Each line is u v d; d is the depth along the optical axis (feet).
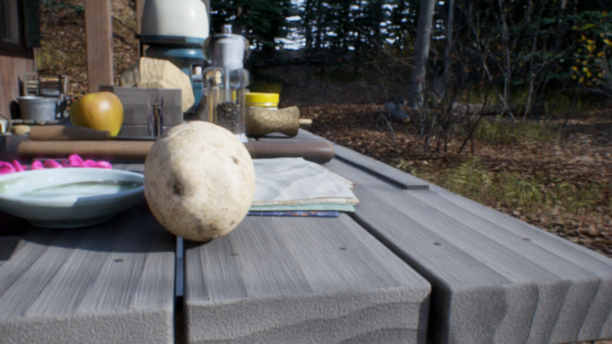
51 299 0.680
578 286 0.819
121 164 1.741
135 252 0.872
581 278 0.822
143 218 1.083
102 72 6.711
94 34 6.608
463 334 0.782
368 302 0.755
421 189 1.473
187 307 0.691
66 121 2.978
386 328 0.770
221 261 0.841
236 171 0.862
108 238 0.943
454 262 0.870
